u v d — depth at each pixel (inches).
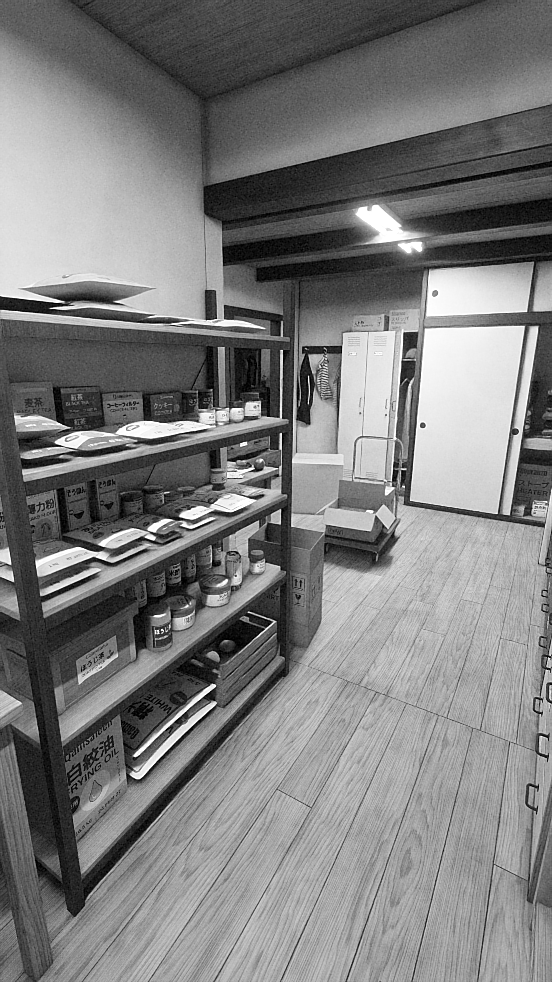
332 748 71.42
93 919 49.38
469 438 174.59
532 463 182.58
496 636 100.92
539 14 49.01
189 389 77.39
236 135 69.46
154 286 67.72
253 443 176.59
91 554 46.64
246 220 113.78
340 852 56.29
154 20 54.18
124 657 55.35
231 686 74.44
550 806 47.42
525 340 158.94
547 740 57.33
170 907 50.51
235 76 64.86
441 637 100.47
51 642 47.05
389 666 90.75
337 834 58.43
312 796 63.51
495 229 119.81
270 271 194.22
